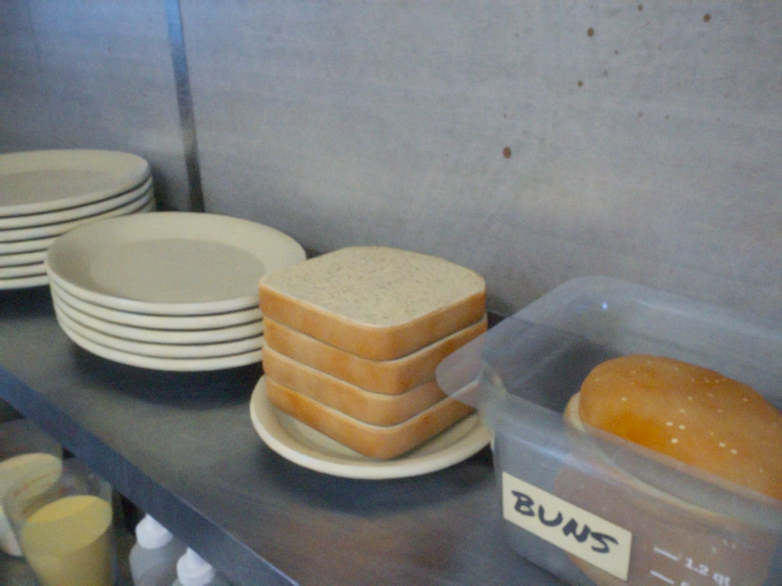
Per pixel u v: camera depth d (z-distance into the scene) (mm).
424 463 379
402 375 365
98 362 525
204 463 414
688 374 324
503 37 445
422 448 408
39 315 600
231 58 624
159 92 713
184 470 408
